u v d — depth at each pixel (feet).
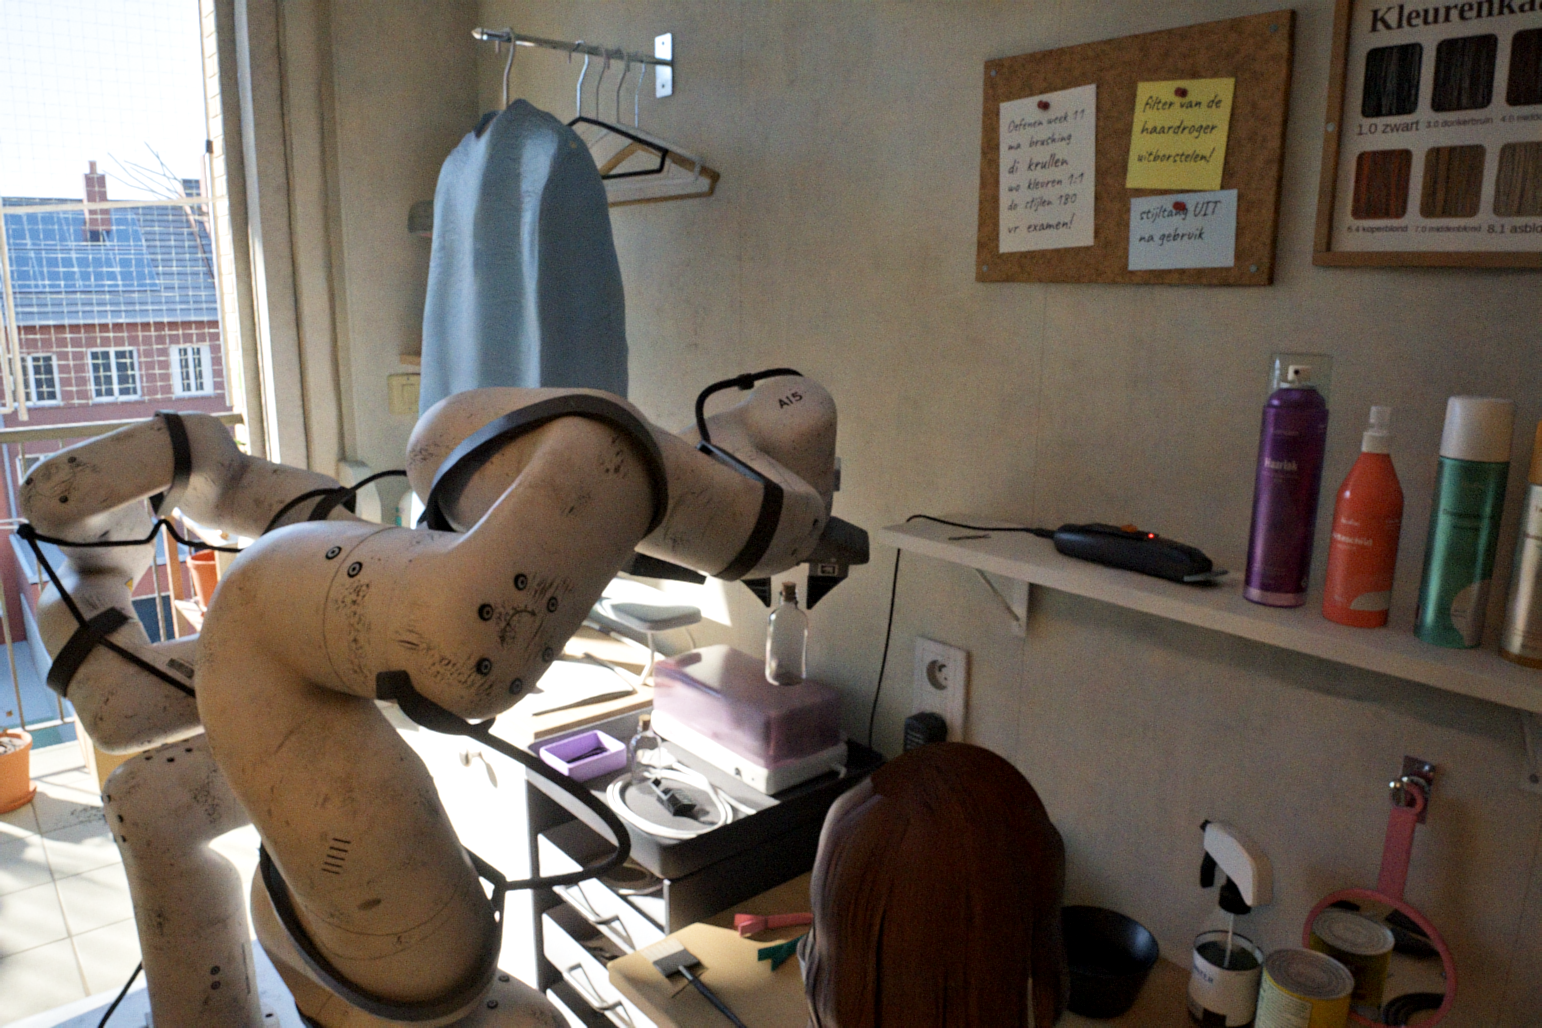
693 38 5.042
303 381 6.484
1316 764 3.203
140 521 3.387
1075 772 3.912
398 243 6.643
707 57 4.981
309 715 1.626
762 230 4.848
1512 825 2.794
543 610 1.577
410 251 6.702
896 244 4.238
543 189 4.226
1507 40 2.541
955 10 3.854
